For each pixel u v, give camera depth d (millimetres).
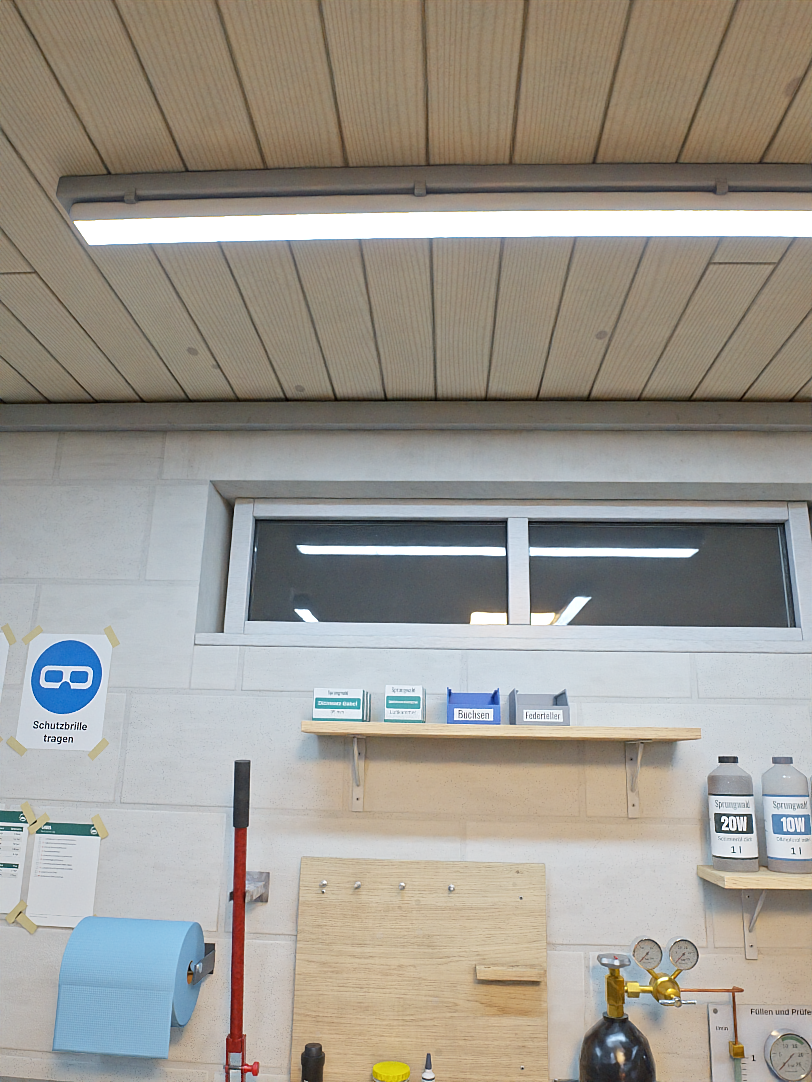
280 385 1819
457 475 1832
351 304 1483
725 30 902
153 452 1890
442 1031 1479
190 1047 1528
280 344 1632
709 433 1829
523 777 1639
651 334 1558
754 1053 1457
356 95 1008
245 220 1142
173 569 1806
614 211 1104
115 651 1759
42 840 1650
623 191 1112
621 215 1111
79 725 1716
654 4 869
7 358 1708
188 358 1697
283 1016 1536
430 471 1839
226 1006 1546
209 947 1573
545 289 1420
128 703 1727
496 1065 1457
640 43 920
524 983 1495
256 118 1048
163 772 1680
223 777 1671
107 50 944
